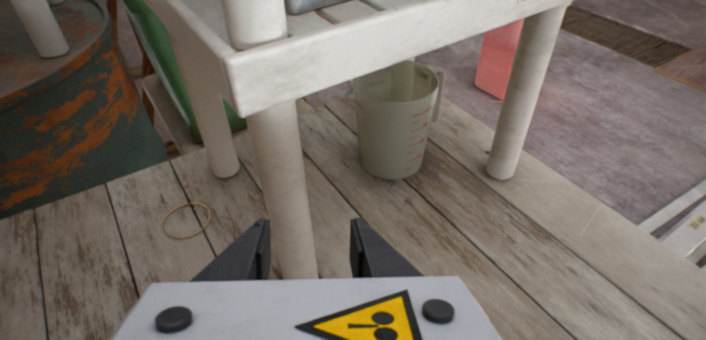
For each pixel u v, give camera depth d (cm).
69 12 79.8
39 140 62.7
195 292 8.5
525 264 53.1
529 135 201.1
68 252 55.5
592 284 50.8
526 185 63.4
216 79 30.8
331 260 53.9
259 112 32.1
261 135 34.2
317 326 7.5
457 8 35.5
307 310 8.0
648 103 219.9
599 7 315.7
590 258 53.5
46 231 58.2
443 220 58.6
